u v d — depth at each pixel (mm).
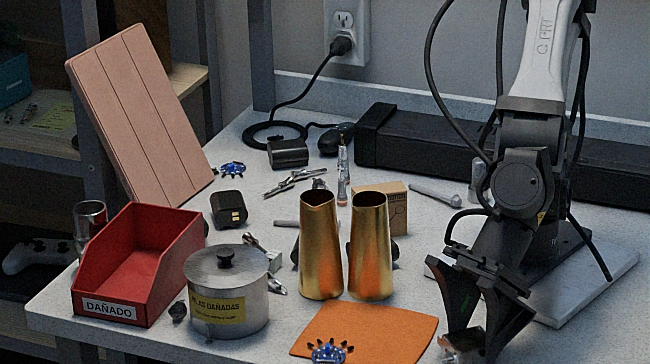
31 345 2055
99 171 1821
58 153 1843
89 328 1540
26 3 2272
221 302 1474
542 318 1509
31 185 2470
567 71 1550
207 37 2062
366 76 2061
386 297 1572
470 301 1464
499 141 1436
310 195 1562
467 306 1462
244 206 1737
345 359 1453
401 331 1501
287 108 2101
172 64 2129
